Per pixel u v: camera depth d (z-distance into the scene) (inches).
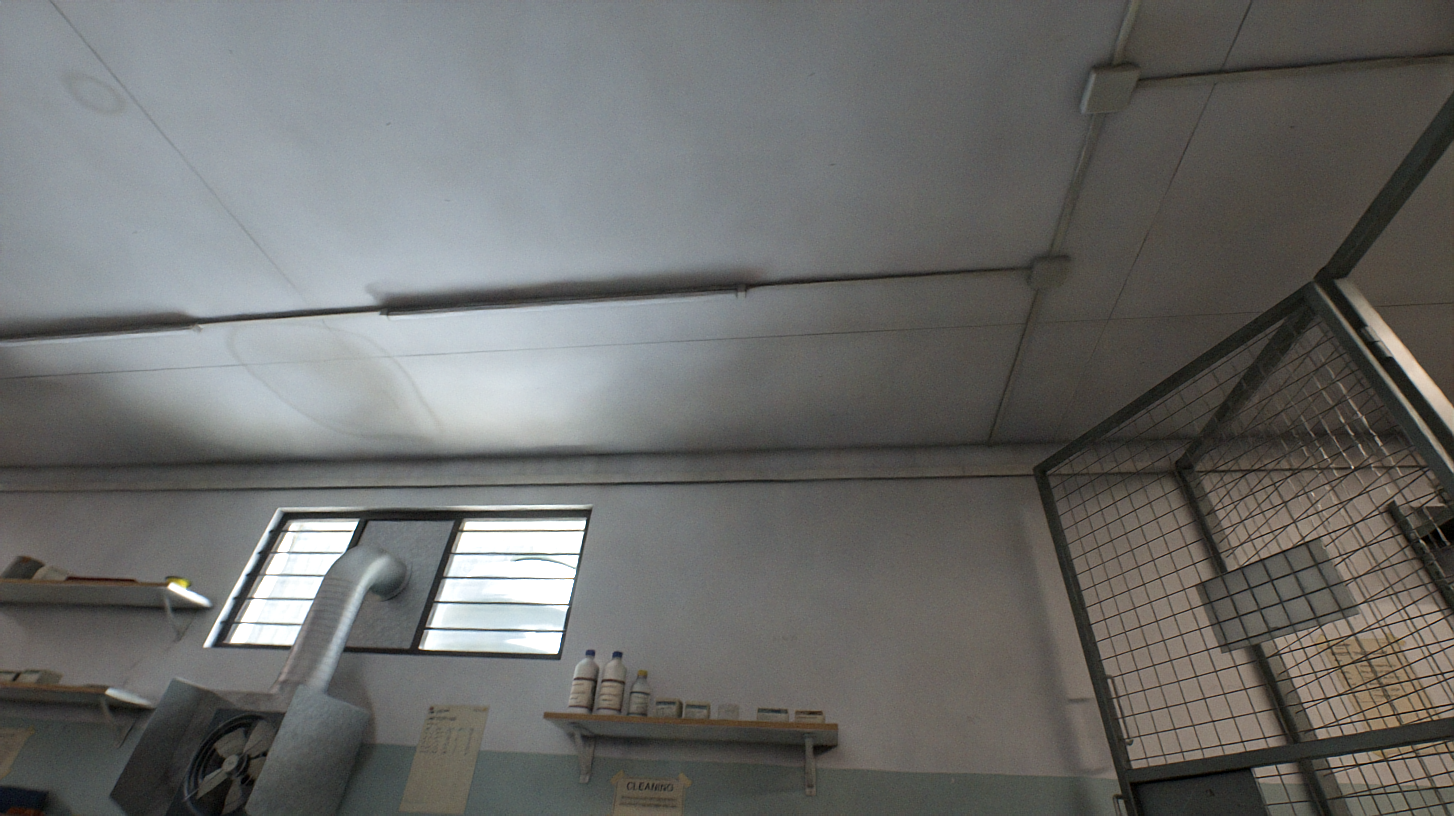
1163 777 58.63
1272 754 51.01
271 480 107.39
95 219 69.87
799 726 65.62
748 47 51.53
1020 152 57.05
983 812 65.43
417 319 79.54
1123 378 79.70
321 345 84.74
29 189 67.08
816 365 81.55
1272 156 55.57
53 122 60.52
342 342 83.97
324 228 69.01
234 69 55.44
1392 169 55.61
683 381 85.82
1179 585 76.67
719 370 83.56
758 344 79.17
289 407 96.91
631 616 84.21
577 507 97.03
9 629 96.53
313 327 81.98
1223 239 62.69
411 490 102.60
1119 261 65.69
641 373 85.07
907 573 82.57
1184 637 72.98
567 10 50.15
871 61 51.75
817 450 96.43
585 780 72.50
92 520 108.32
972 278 68.78
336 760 72.71
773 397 87.29
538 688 79.97
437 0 50.10
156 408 99.65
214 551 100.47
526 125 58.12
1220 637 58.03
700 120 56.71
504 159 61.03
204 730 71.22
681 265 70.02
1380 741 44.93
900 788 67.84
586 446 100.04
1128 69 49.78
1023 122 54.86
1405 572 73.65
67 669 90.76
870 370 81.64
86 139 61.83
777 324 76.22
